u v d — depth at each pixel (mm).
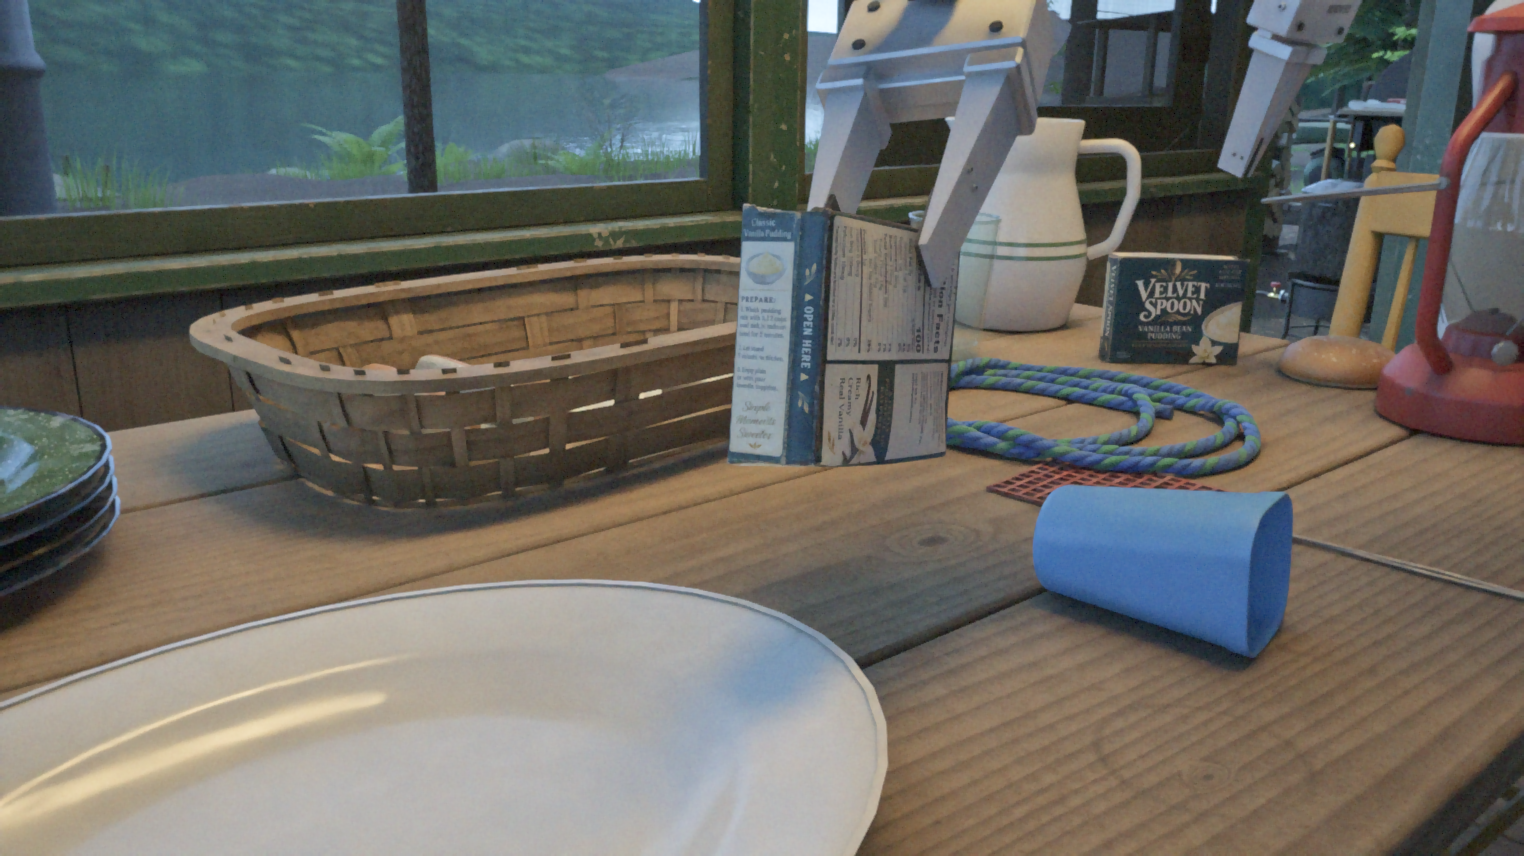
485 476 667
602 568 592
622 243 1546
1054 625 537
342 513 658
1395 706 473
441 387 608
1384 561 608
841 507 679
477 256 1418
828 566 598
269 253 1279
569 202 1556
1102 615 548
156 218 1243
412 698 446
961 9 512
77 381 1200
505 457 665
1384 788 418
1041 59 511
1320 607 560
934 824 394
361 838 371
